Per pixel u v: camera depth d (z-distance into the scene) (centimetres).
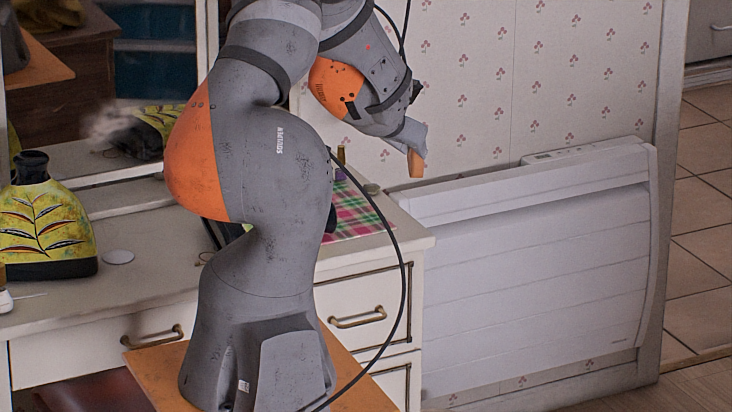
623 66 423.4
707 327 487.1
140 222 364.9
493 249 412.5
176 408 297.2
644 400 455.3
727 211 547.4
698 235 533.6
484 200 409.0
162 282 343.4
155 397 300.1
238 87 287.7
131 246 356.0
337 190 377.5
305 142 283.9
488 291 415.1
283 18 291.5
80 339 337.1
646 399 455.7
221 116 284.5
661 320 455.4
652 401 454.9
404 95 330.6
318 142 286.5
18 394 387.2
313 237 288.4
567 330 430.7
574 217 419.7
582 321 431.3
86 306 335.3
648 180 426.4
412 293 365.4
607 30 417.7
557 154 421.0
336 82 329.0
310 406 293.9
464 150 413.0
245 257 289.9
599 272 427.0
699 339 481.5
